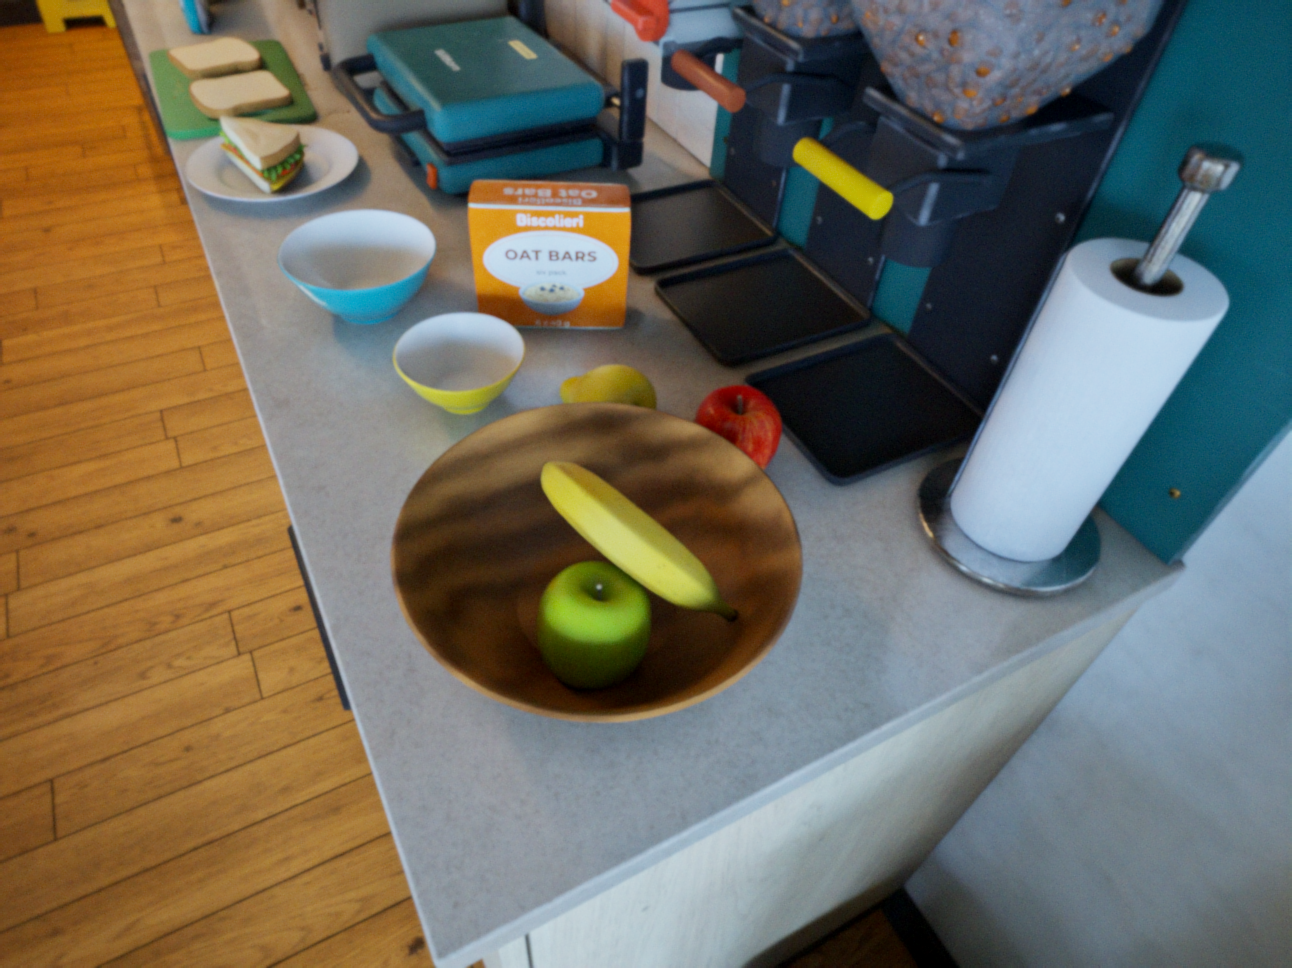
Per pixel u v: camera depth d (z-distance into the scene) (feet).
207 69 3.879
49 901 4.166
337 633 1.926
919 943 4.105
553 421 2.079
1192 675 2.324
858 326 2.859
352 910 4.219
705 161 3.650
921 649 1.991
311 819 4.518
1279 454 1.939
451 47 3.449
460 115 3.078
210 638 5.248
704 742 1.794
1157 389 1.736
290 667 5.141
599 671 1.702
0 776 4.578
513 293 2.670
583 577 1.754
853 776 2.111
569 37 4.455
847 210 2.852
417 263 2.805
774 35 2.181
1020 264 2.298
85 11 11.817
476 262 2.583
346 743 4.826
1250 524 2.049
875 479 2.381
